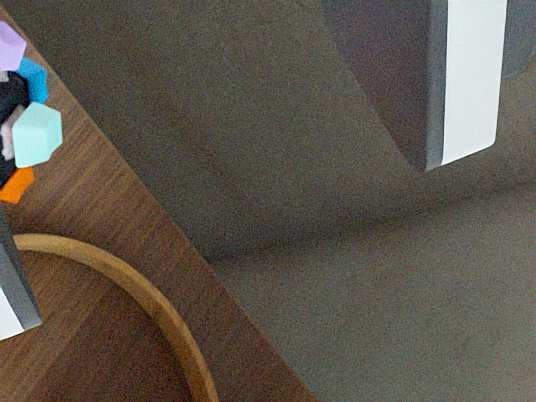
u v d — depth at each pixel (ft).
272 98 2.812
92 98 3.075
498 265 2.465
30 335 1.623
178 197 3.181
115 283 1.744
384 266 2.736
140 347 1.752
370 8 0.348
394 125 0.371
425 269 2.622
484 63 0.328
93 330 1.699
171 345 1.791
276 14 2.646
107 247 1.748
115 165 1.790
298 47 2.680
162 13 2.786
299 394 1.960
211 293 1.872
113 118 3.090
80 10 2.891
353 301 2.694
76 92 3.086
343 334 2.609
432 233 2.726
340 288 2.775
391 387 2.348
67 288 1.683
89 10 2.878
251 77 2.798
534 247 2.438
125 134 3.110
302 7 2.603
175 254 1.837
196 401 1.797
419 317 2.486
